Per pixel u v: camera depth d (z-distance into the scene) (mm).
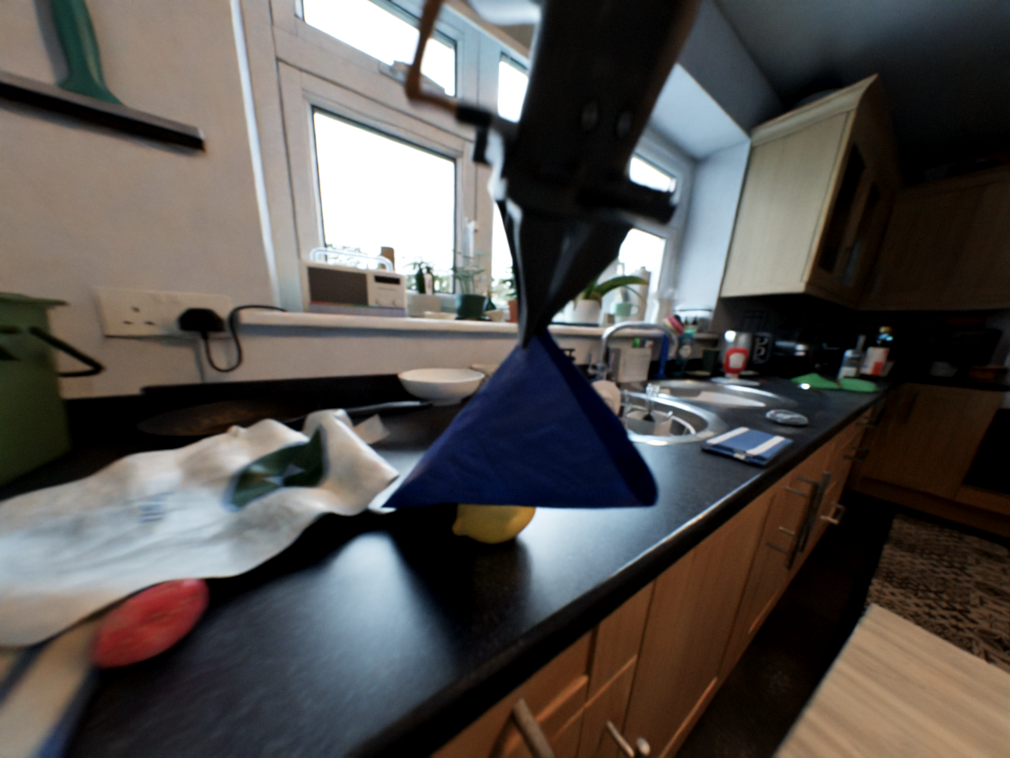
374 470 277
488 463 180
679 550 267
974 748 174
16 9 350
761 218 1331
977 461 1501
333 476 289
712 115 1186
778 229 1288
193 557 201
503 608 186
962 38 1077
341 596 190
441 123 827
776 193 1282
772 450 443
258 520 241
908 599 1100
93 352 441
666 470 385
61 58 373
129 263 440
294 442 356
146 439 421
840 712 188
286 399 536
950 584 1177
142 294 448
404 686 144
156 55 411
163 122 414
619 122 114
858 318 2163
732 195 1396
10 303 330
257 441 358
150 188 435
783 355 1523
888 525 1543
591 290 1121
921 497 1683
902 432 1685
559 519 277
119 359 456
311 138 700
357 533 248
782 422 607
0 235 378
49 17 362
